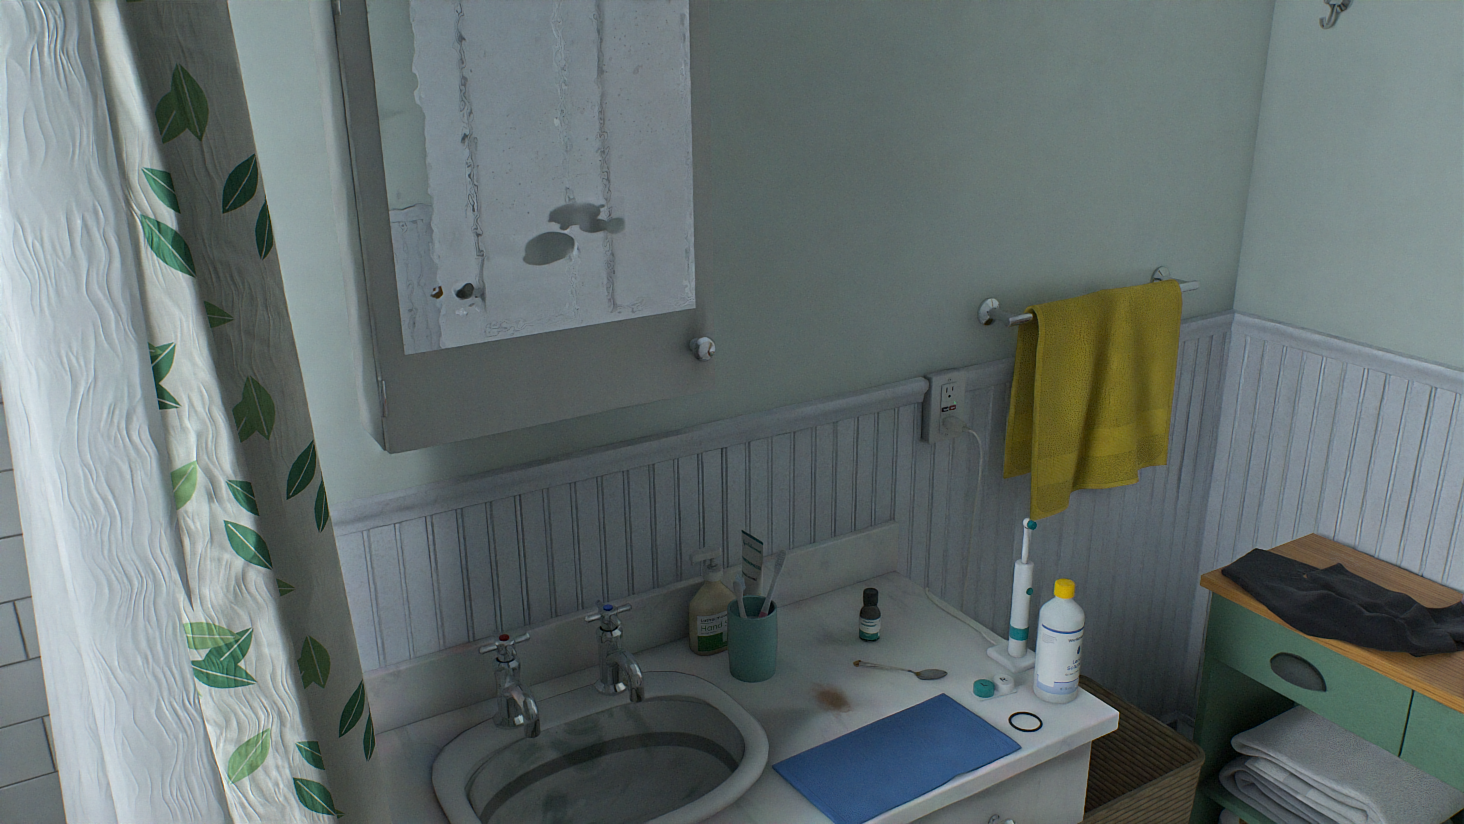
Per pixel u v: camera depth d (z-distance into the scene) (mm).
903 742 1566
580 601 1730
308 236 1386
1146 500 2371
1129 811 1984
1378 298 2088
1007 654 1751
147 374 799
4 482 1289
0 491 1289
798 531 1911
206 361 816
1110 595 2402
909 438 1980
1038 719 1617
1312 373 2219
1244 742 2168
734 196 1673
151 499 821
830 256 1791
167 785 886
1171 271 2216
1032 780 1619
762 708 1650
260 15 1293
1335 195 2120
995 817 1593
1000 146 1906
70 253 757
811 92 1690
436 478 1560
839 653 1783
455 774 1498
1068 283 2080
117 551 822
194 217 818
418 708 1618
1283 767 2121
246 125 834
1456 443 2013
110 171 757
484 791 1520
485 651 1549
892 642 1812
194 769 889
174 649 857
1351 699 1896
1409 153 1995
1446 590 2036
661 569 1788
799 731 1599
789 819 1432
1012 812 1616
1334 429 2202
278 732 909
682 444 1726
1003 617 2244
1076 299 1996
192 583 850
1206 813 2294
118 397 794
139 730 866
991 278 1979
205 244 827
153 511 824
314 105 1348
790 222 1736
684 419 1738
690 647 1786
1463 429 1999
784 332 1788
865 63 1724
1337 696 1917
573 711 1625
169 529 832
